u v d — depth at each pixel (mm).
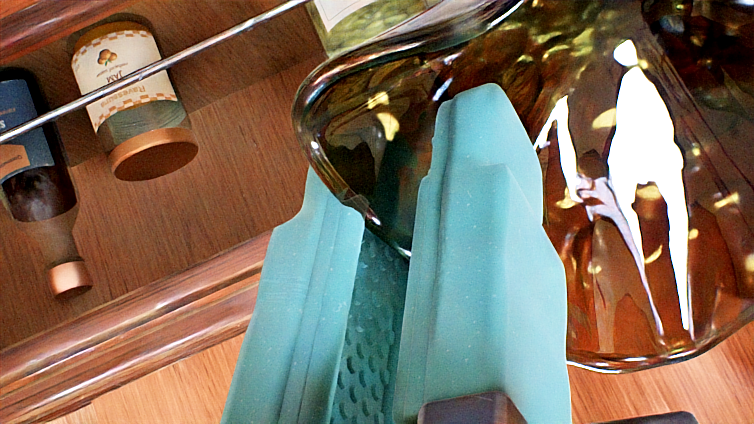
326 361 137
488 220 138
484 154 151
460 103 161
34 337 597
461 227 139
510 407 114
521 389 123
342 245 152
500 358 120
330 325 141
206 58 845
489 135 155
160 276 913
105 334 588
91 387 584
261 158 919
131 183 938
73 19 643
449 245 138
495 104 161
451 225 140
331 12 680
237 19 801
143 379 608
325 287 147
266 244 580
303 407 131
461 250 136
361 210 158
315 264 151
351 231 155
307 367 136
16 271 941
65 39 727
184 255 913
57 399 585
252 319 149
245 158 922
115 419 606
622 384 555
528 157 171
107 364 583
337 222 156
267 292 152
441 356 123
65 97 812
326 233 156
